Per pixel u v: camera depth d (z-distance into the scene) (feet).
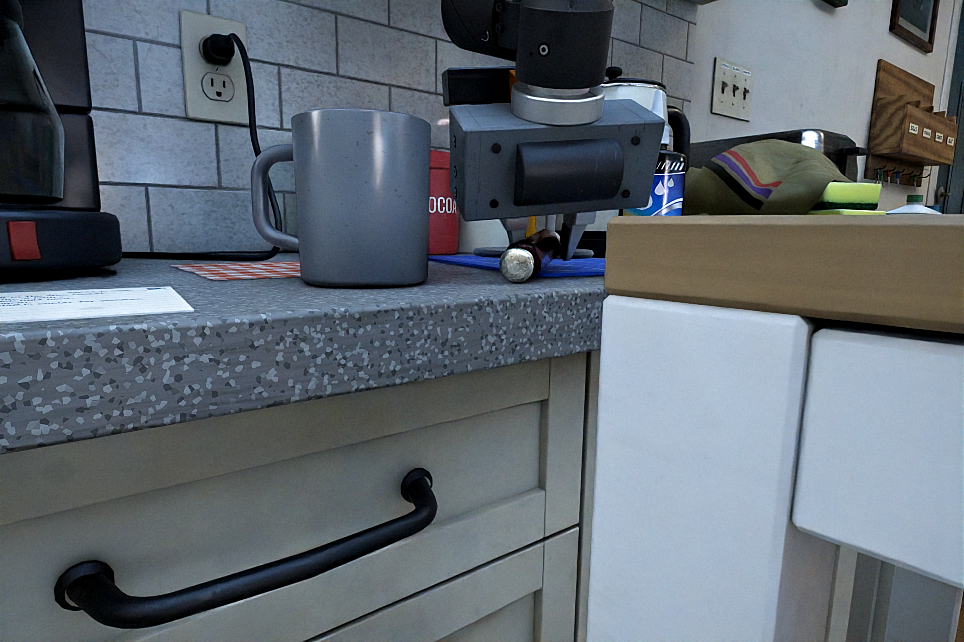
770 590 0.324
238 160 2.240
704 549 0.349
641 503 0.378
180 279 1.188
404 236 1.069
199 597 0.740
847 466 0.293
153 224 2.095
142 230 2.076
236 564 0.930
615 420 0.387
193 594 0.739
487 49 1.269
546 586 1.369
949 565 0.267
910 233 0.259
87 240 1.169
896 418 0.276
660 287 0.352
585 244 2.323
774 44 4.505
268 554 0.961
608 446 0.393
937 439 0.265
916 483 0.273
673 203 1.685
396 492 1.100
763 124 4.573
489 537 1.232
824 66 5.053
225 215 2.238
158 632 0.848
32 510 0.733
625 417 0.380
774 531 0.318
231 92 2.169
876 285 0.271
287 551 0.981
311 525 1.001
